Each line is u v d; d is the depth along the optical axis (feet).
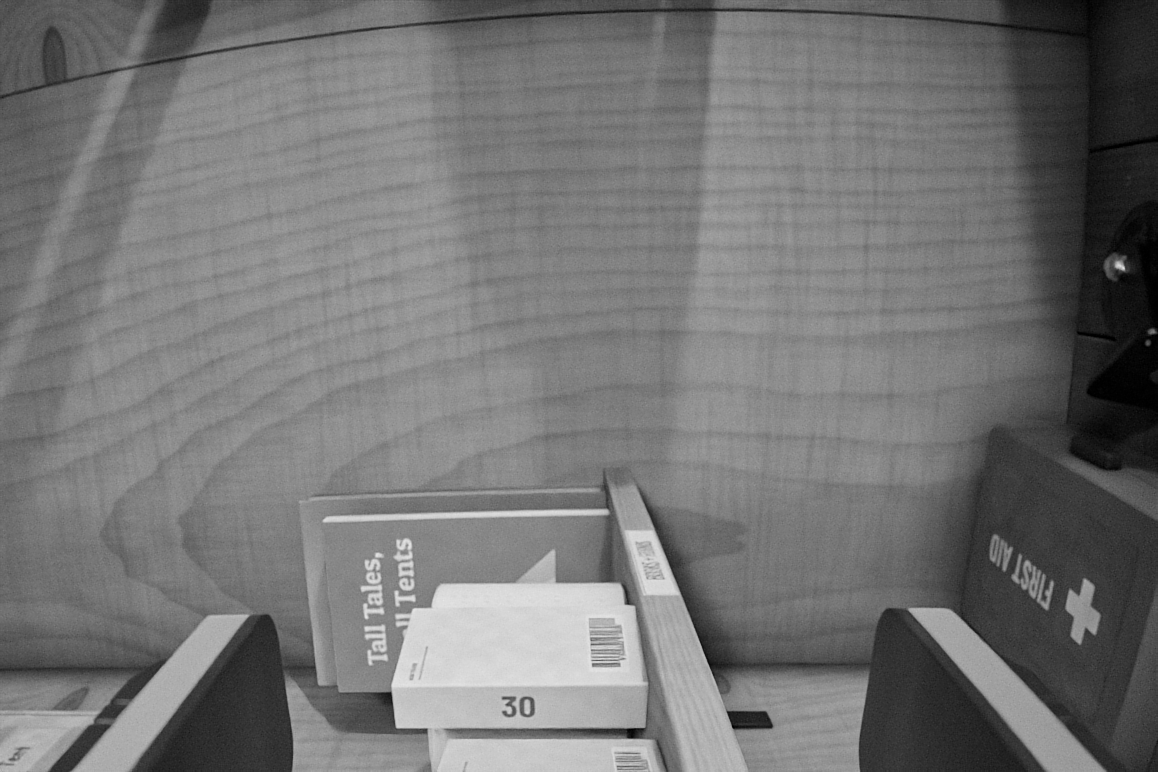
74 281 2.360
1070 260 1.974
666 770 0.975
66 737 2.381
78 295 2.375
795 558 2.411
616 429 2.343
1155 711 1.521
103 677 2.786
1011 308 2.053
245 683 0.306
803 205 2.044
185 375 2.433
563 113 2.039
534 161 2.096
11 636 2.850
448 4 1.961
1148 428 1.761
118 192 2.246
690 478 2.367
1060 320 2.040
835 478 2.308
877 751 0.308
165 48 2.076
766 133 1.987
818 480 2.317
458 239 2.200
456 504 2.111
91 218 2.283
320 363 2.375
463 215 2.173
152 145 2.186
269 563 2.628
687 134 2.017
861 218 2.032
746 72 1.934
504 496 2.089
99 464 2.572
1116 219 1.775
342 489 2.510
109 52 2.092
